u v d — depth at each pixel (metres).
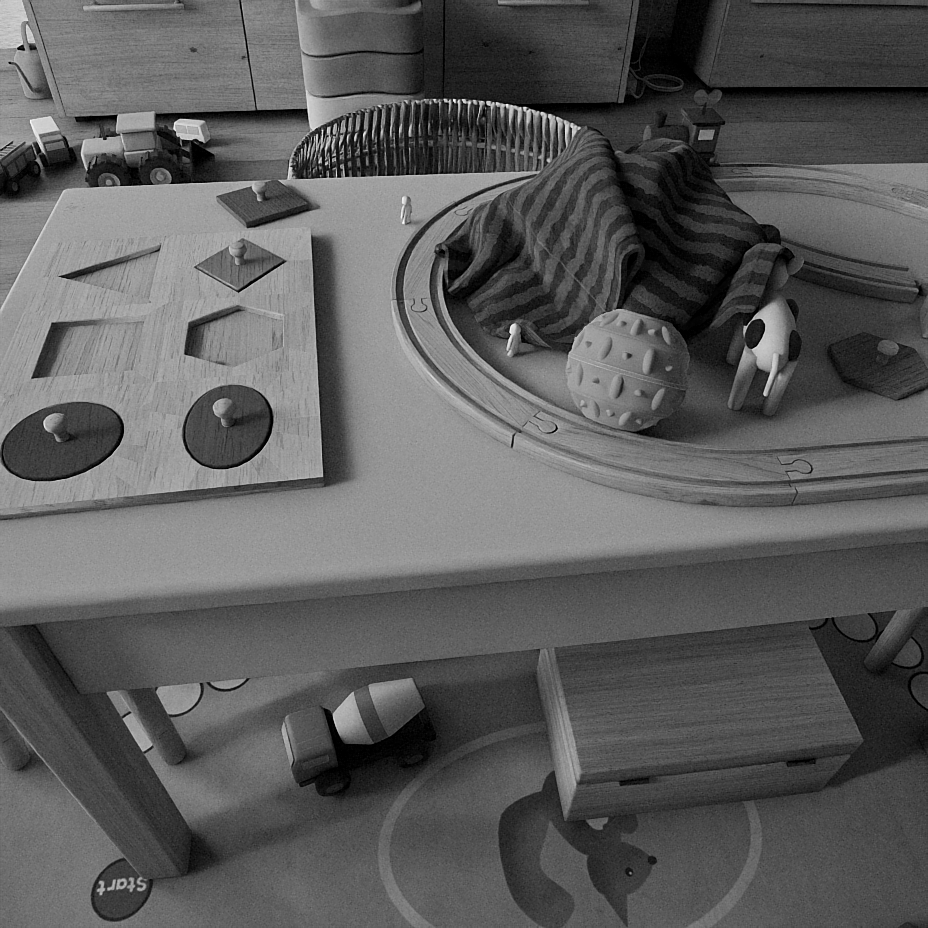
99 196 0.705
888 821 0.791
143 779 0.630
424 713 0.830
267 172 1.850
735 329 0.530
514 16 1.971
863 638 0.951
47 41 1.866
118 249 0.620
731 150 2.023
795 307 0.492
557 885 0.742
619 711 0.744
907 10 2.187
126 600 0.397
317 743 0.763
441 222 0.659
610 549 0.425
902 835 0.781
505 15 1.967
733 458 0.461
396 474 0.461
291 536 0.425
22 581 0.398
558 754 0.794
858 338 0.564
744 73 2.260
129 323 0.556
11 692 0.477
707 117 0.703
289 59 1.973
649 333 0.446
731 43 2.194
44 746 0.529
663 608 0.533
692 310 0.507
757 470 0.454
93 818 0.620
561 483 0.459
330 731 0.820
